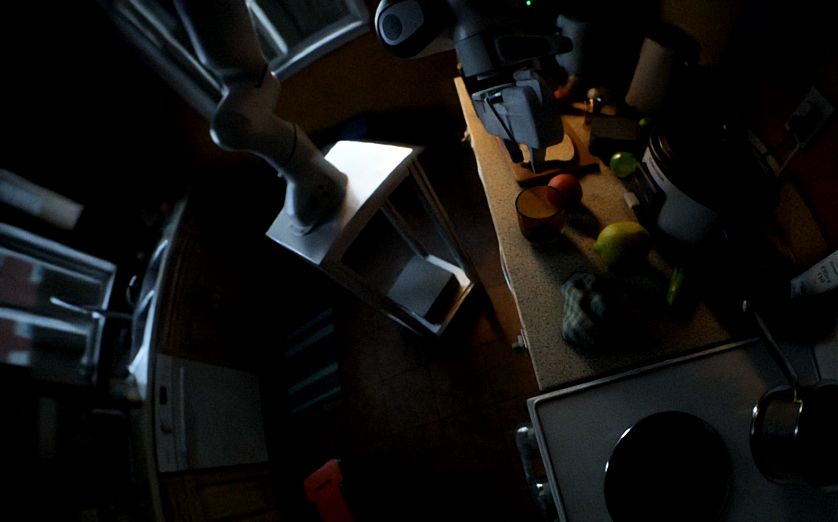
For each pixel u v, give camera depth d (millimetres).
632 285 439
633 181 373
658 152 297
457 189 1432
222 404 977
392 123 1133
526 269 446
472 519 1333
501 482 1338
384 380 1380
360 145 517
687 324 434
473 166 1440
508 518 1328
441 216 784
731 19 184
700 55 320
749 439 423
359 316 1406
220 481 882
